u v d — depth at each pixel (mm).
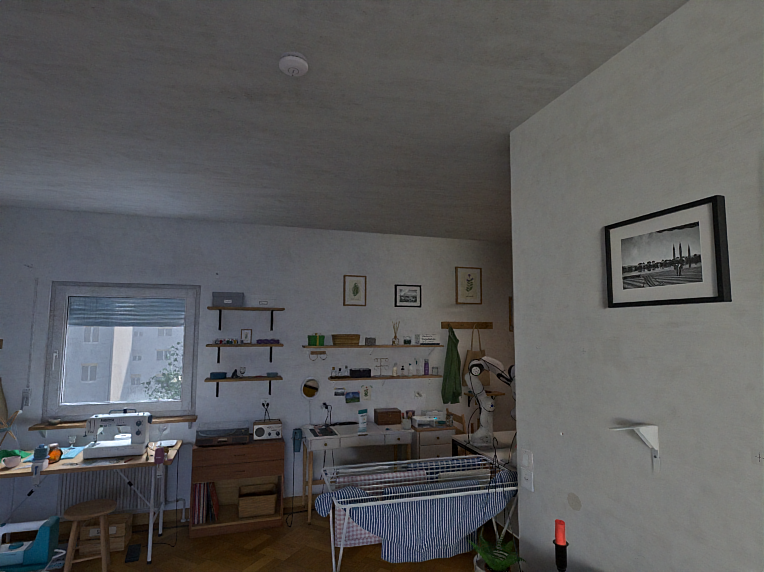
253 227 4285
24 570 1453
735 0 1217
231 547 3385
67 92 1892
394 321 4638
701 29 1306
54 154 2575
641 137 1494
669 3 1357
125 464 3075
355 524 2241
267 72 1734
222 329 4120
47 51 1610
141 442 3312
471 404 4823
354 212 3835
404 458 4418
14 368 3613
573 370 1765
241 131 2258
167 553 3292
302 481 4218
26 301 3677
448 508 2166
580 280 1744
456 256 4925
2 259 3653
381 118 2110
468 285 4915
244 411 4115
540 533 1926
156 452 3072
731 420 1191
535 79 1774
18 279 3674
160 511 3576
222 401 4066
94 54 1626
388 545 2092
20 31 1502
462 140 2353
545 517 1898
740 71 1198
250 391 4147
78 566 3110
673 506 1342
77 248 3822
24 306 3670
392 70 1716
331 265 4486
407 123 2160
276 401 4209
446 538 2140
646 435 1384
